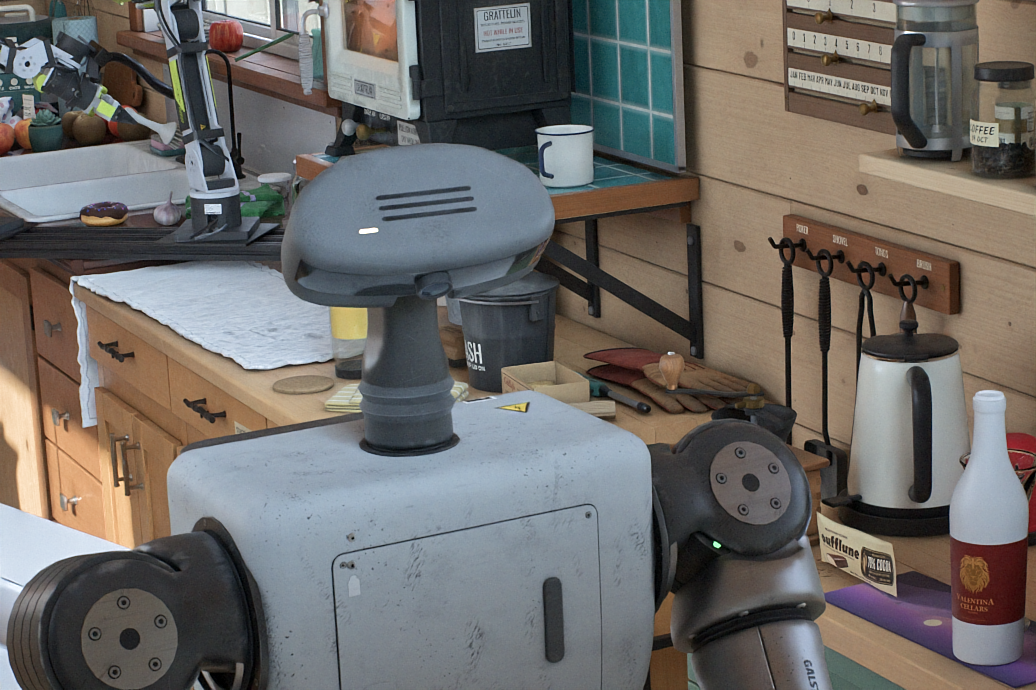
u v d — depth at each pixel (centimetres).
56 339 515.1
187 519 174.2
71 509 524.1
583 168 387.3
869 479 310.2
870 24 342.1
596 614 176.5
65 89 496.5
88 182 563.6
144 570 163.2
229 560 166.8
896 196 343.9
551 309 392.2
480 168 168.6
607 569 176.3
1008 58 316.9
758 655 178.7
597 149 412.7
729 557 181.3
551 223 168.6
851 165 352.8
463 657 172.2
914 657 269.3
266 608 165.3
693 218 395.3
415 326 171.9
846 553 293.0
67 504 517.7
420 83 389.4
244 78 554.8
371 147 432.0
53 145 608.5
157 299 464.2
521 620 173.7
